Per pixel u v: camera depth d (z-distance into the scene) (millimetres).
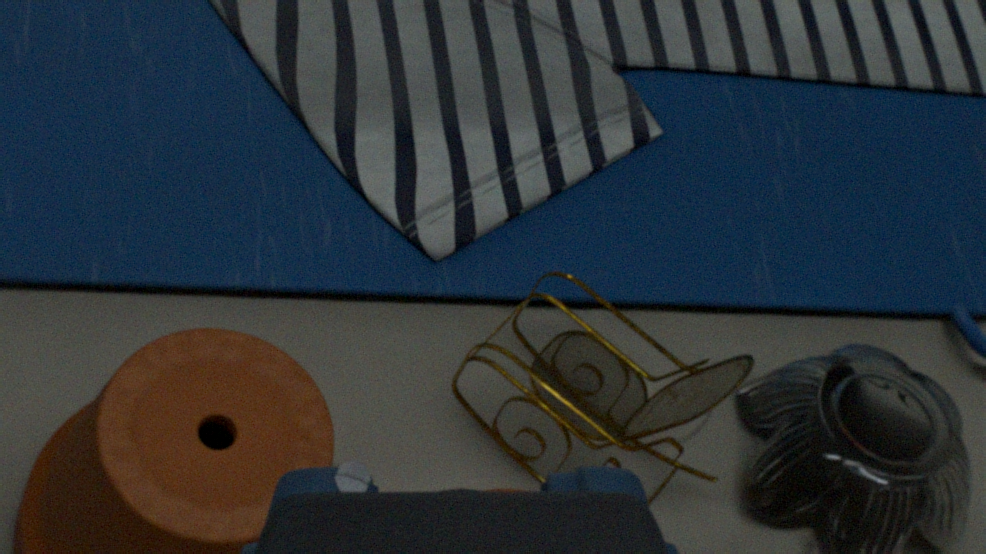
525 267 680
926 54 820
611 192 715
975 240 767
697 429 675
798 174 755
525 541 98
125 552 494
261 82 689
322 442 509
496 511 102
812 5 812
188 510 484
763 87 778
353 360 643
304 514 102
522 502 104
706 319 707
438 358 655
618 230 705
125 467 485
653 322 697
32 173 632
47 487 533
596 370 646
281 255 647
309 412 513
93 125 652
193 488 489
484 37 734
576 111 727
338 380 636
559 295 678
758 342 709
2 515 568
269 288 638
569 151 713
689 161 739
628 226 708
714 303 701
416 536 98
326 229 660
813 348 716
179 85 675
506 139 706
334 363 640
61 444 543
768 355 707
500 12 746
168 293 634
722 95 767
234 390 510
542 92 727
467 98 712
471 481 631
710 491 661
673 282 699
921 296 738
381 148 684
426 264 665
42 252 616
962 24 839
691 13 783
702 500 658
